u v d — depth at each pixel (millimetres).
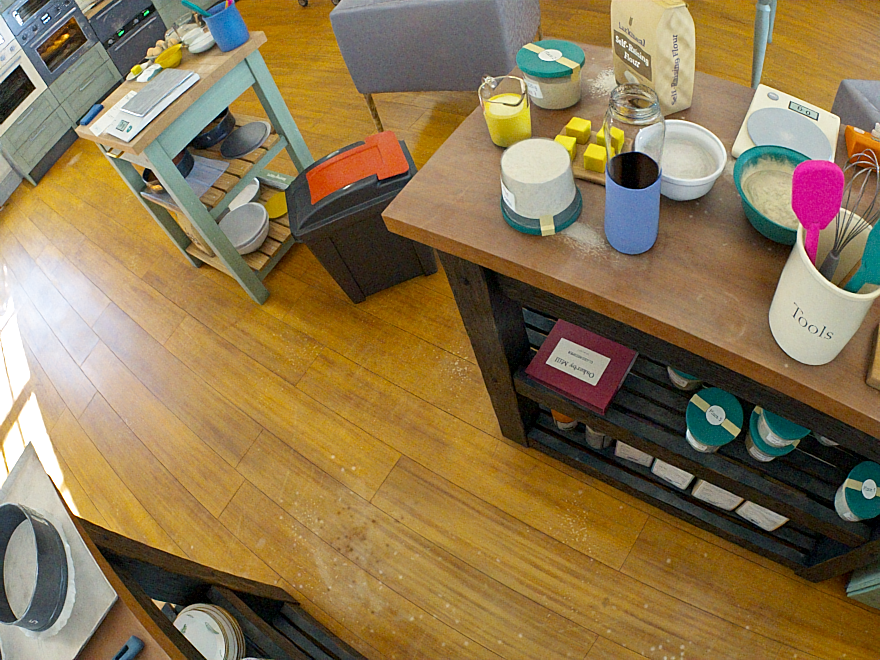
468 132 907
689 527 1335
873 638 959
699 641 1155
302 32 3468
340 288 2055
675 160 707
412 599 1410
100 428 1984
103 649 554
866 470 791
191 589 1020
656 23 683
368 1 1955
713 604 1199
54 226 3014
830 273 511
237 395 1907
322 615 1429
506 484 1534
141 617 589
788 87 2157
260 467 1733
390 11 1813
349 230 1703
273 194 2256
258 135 1865
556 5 2923
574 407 1131
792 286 513
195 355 2057
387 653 1335
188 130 1526
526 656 1256
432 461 1621
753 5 2639
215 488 1725
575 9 2857
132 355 2151
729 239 681
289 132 1870
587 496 1459
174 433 1883
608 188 636
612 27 799
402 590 1429
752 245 667
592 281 696
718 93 844
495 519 1486
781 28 2456
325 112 2746
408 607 1399
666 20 678
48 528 646
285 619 1359
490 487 1540
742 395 744
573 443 1551
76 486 1856
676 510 1296
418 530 1517
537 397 1204
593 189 778
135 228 2656
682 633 1182
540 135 865
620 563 1335
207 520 1666
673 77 768
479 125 912
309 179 1684
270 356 1964
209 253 2112
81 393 2118
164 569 930
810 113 743
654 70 752
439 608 1381
